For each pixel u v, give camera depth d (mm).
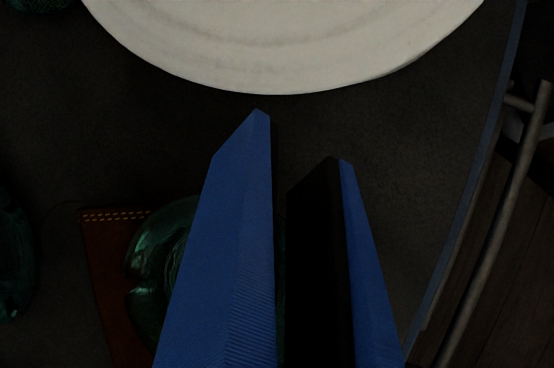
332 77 138
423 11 128
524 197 1130
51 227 294
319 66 137
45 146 284
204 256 53
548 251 1139
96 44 264
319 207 66
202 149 262
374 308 53
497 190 1142
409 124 238
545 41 824
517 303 1182
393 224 249
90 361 309
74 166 282
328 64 137
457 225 262
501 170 1131
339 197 66
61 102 275
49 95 276
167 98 261
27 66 276
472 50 224
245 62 142
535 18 819
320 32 135
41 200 292
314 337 55
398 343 52
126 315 283
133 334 284
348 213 64
